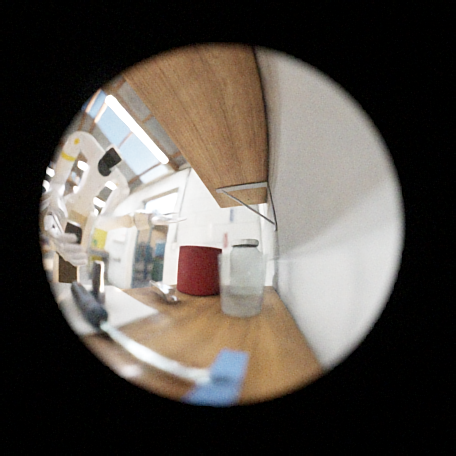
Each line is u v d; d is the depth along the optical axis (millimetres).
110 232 2296
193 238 1236
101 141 1099
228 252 1056
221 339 79
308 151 67
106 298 91
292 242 155
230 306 183
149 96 85
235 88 93
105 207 459
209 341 75
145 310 111
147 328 73
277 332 80
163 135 1430
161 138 1459
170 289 186
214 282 275
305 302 85
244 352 56
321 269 67
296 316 98
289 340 60
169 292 167
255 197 427
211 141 209
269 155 227
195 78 73
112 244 2009
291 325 87
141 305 122
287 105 61
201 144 216
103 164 326
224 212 1225
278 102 74
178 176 1796
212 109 136
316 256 79
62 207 76
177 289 268
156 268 3542
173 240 1322
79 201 225
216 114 146
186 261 278
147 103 97
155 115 128
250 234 1049
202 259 279
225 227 1158
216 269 292
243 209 1165
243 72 62
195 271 265
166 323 96
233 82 82
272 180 259
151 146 1217
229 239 1099
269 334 80
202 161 268
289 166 124
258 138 193
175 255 1236
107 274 1747
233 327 105
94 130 788
